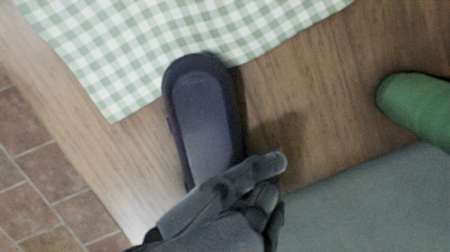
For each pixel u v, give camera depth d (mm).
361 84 374
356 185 393
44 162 1306
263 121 378
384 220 333
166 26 323
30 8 302
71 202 1395
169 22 322
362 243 319
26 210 1385
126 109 352
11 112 1212
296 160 405
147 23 320
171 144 376
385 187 371
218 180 201
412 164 387
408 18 349
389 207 344
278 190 234
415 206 333
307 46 349
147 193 399
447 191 333
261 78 357
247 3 323
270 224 222
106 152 371
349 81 371
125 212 406
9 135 1246
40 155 1293
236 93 361
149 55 333
